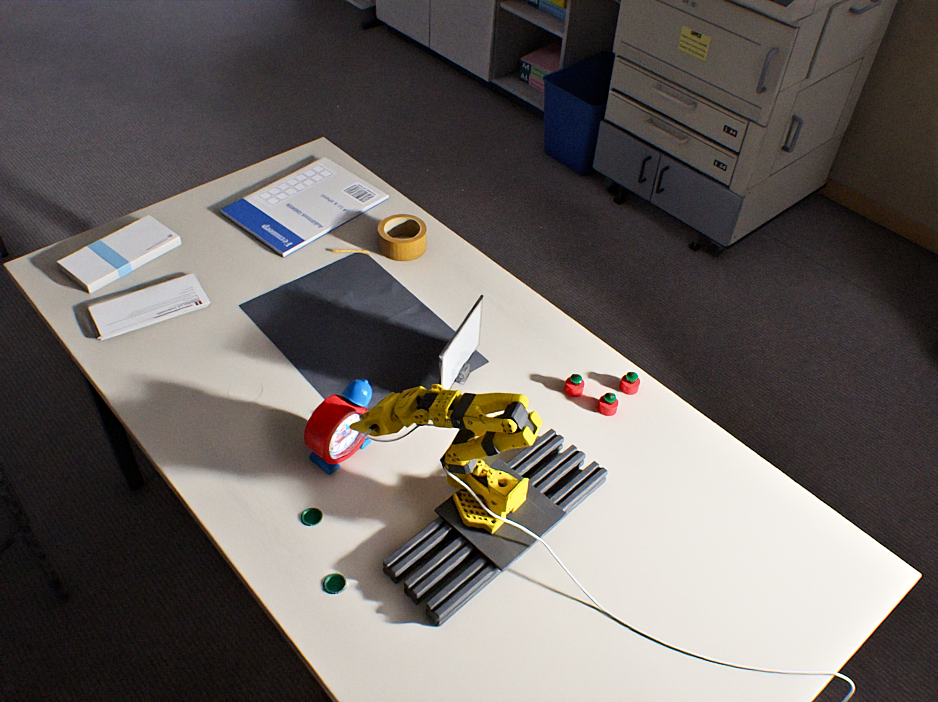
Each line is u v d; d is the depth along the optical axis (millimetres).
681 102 2754
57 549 2146
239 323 1663
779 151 2773
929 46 2802
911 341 2763
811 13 2391
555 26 3357
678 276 2961
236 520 1348
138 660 1951
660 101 2857
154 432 1468
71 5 4333
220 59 3974
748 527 1365
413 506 1376
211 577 2103
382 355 1611
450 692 1165
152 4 4366
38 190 3213
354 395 1380
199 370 1572
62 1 4363
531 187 3314
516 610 1253
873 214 3205
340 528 1343
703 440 1488
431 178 3339
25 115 3583
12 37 4072
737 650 1219
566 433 1491
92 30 4145
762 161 2729
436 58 4036
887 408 2556
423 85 3854
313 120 3617
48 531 2182
